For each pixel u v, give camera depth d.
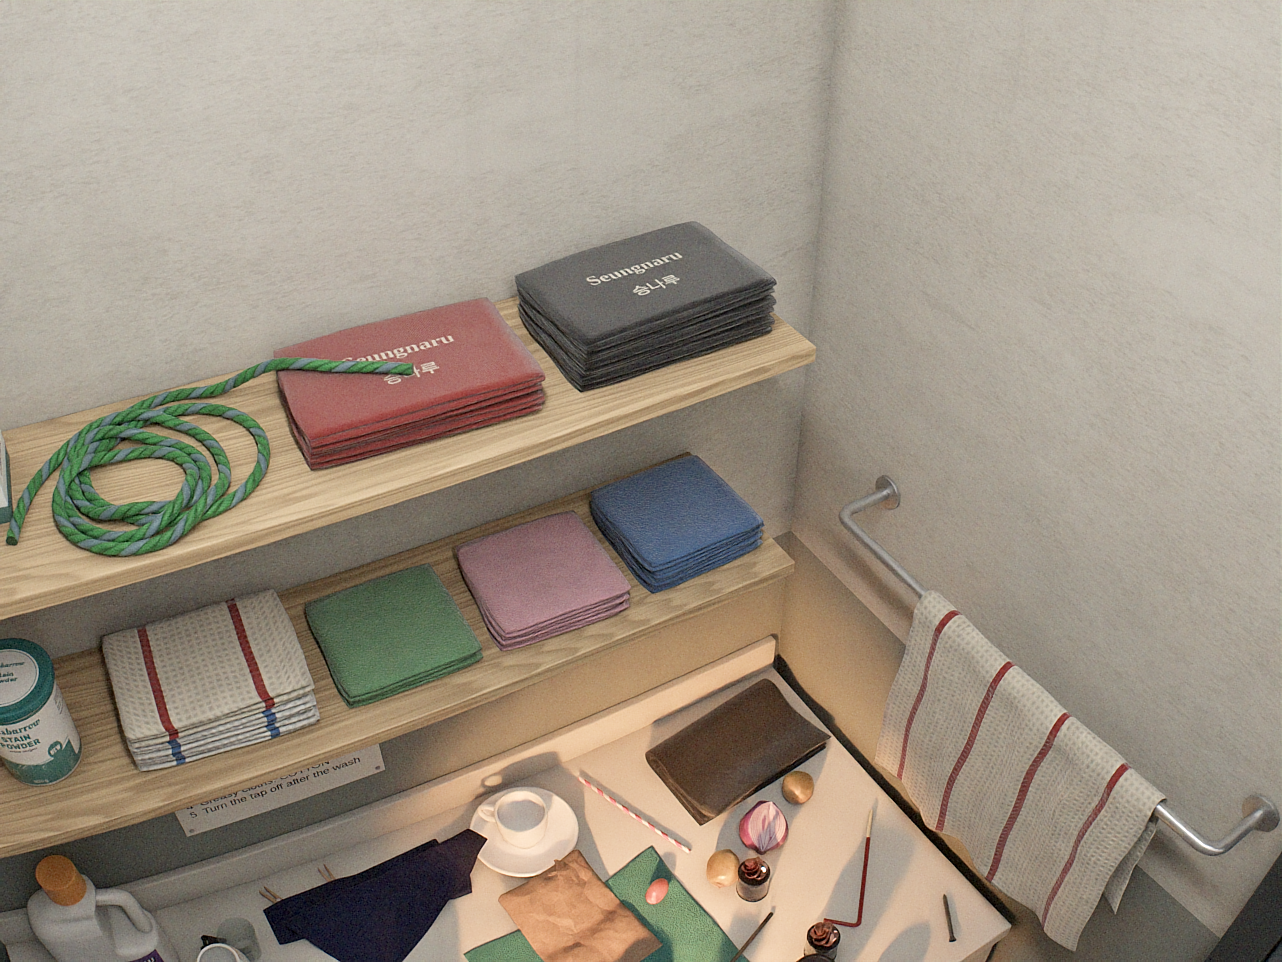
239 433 1.047
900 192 1.368
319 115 1.086
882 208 1.404
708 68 1.326
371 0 1.071
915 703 1.384
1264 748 1.034
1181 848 1.154
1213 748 1.095
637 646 1.677
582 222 1.313
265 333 1.141
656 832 1.569
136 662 1.070
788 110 1.419
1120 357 1.123
